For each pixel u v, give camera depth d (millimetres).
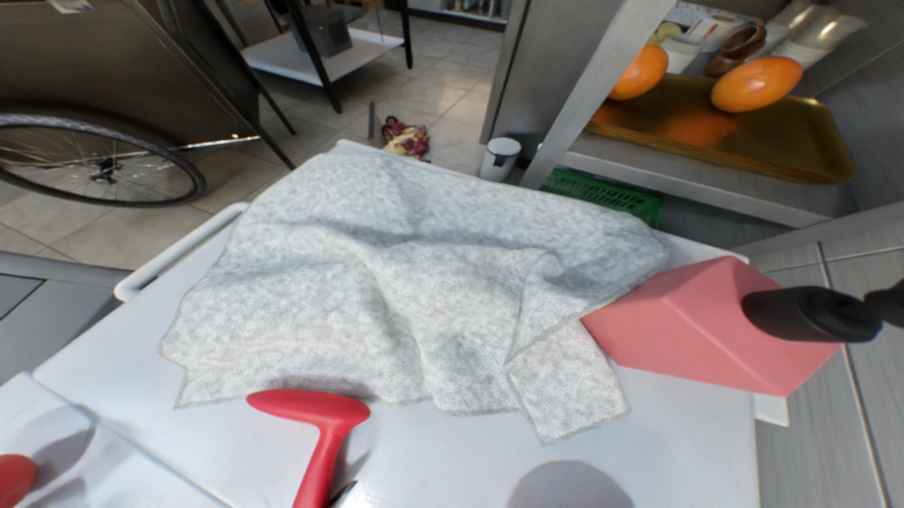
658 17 191
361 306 220
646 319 170
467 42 2548
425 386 218
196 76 861
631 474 196
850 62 421
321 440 184
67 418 205
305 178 344
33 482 175
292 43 1924
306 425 207
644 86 334
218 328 209
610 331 213
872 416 218
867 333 108
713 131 345
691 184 311
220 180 1430
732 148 326
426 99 1949
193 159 1517
